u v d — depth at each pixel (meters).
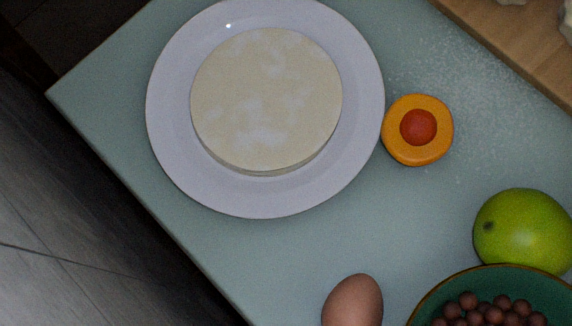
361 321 0.448
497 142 0.514
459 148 0.516
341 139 0.515
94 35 1.403
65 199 0.512
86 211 0.547
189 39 0.541
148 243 0.700
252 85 0.521
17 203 0.385
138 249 0.616
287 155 0.505
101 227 0.547
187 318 0.550
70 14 1.421
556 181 0.503
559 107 0.517
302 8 0.539
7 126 0.548
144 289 0.496
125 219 0.697
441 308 0.459
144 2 1.412
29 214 0.388
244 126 0.514
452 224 0.502
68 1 1.429
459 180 0.509
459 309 0.449
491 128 0.517
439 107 0.500
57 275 0.340
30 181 0.459
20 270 0.299
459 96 0.526
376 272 0.498
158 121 0.525
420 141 0.504
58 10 1.425
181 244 0.517
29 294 0.285
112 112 0.548
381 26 0.546
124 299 0.420
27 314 0.265
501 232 0.437
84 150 0.877
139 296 0.463
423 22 0.544
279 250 0.508
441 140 0.493
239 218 0.517
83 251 0.428
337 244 0.505
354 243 0.505
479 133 0.517
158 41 0.561
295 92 0.517
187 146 0.523
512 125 0.516
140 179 0.532
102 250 0.480
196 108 0.521
